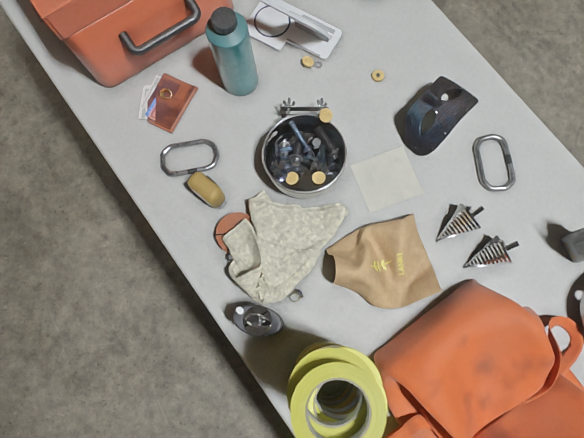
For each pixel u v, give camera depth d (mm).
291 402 601
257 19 1040
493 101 1004
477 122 995
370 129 995
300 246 922
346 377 606
